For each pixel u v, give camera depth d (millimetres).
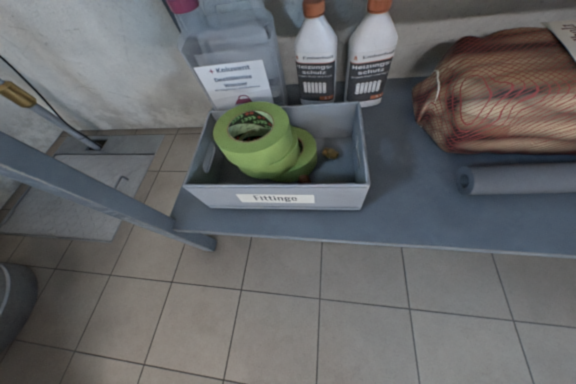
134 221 407
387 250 605
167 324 594
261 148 366
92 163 955
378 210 443
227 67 467
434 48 576
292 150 414
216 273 642
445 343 493
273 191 388
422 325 514
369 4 394
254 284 612
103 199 338
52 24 620
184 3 399
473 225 403
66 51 693
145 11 566
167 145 936
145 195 821
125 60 701
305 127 510
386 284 566
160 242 717
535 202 407
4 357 613
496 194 425
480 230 398
